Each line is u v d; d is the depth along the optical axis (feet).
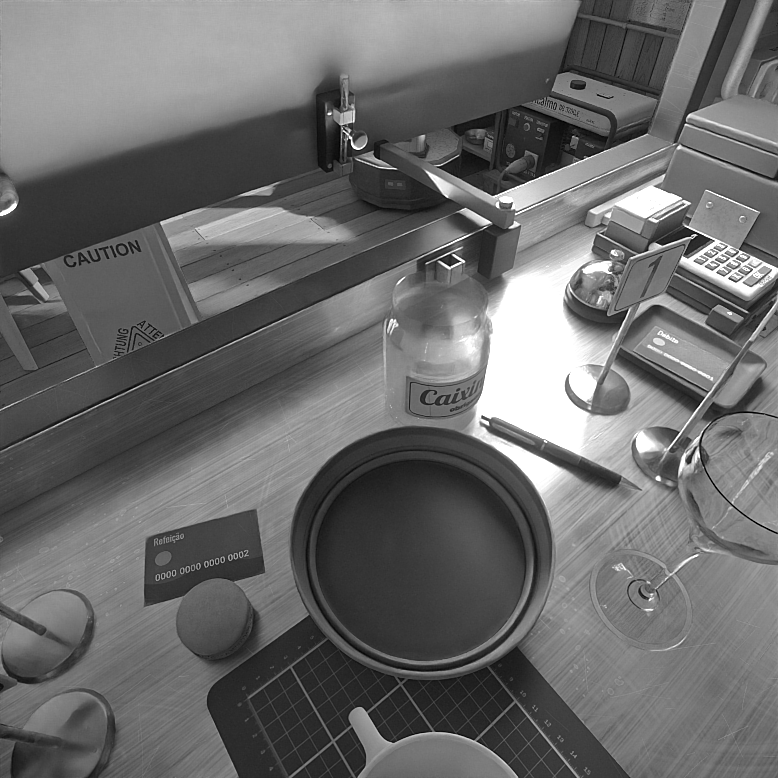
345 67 1.748
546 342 1.655
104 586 1.123
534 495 1.155
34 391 5.519
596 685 0.975
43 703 0.948
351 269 1.615
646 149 2.239
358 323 1.668
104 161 1.478
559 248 2.038
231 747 0.906
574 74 7.463
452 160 7.651
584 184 2.010
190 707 0.959
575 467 1.324
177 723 0.940
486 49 2.083
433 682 0.977
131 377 1.301
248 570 1.145
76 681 0.989
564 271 1.928
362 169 7.713
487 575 1.109
